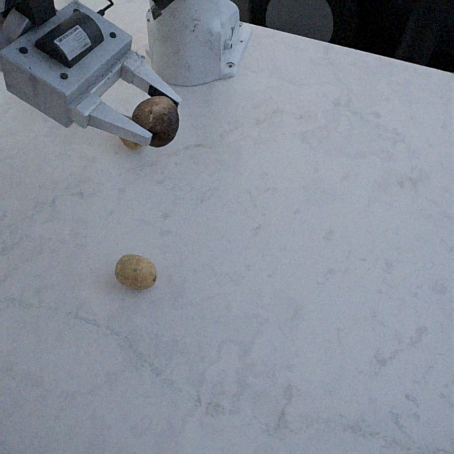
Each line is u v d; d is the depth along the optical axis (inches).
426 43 51.26
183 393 16.37
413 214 21.06
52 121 25.73
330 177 22.60
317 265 19.51
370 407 15.92
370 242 20.16
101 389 16.53
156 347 17.45
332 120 25.20
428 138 24.13
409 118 25.14
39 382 16.74
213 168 23.17
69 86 12.49
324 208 21.41
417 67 28.00
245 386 16.46
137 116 13.85
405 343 17.30
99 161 23.69
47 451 15.31
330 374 16.65
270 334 17.65
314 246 20.11
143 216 21.38
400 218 20.94
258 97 26.59
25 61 12.35
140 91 27.22
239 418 15.80
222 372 16.80
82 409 16.11
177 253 20.06
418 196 21.71
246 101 26.40
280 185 22.36
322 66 28.31
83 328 18.00
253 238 20.45
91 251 20.24
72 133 25.07
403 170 22.77
